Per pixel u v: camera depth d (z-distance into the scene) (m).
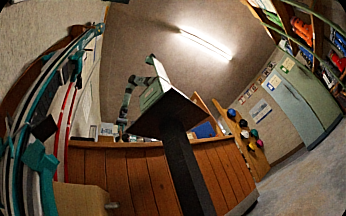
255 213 0.610
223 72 2.361
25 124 0.088
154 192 0.619
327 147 0.452
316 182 0.281
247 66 2.377
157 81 0.650
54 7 0.149
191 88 2.500
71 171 0.463
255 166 1.890
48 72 0.184
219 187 0.804
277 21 0.740
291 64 1.245
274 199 0.624
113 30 1.196
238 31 1.615
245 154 2.019
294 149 1.614
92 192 0.184
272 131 2.238
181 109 0.573
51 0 0.108
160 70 0.770
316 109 0.861
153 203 0.565
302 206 0.227
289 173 0.921
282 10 0.514
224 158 1.060
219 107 2.800
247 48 1.954
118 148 0.711
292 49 0.967
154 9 1.138
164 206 0.572
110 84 1.845
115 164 0.643
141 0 0.992
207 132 1.462
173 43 1.618
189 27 1.457
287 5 0.445
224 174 0.920
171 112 0.570
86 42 0.470
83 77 0.837
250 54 2.097
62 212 0.106
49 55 0.213
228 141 1.275
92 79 1.220
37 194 0.054
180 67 2.009
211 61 2.060
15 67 0.089
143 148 0.805
